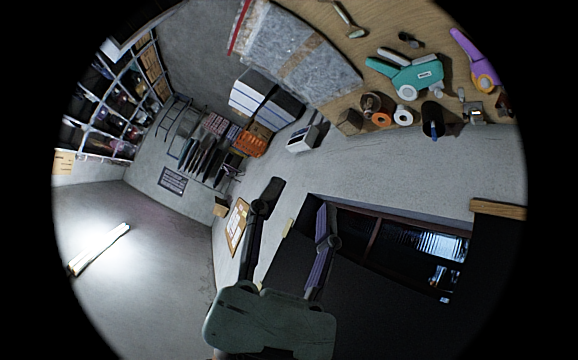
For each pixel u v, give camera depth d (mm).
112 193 1323
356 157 612
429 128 291
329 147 815
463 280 120
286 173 1122
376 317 253
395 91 307
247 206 1521
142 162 2318
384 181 451
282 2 154
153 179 2541
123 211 1287
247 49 315
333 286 423
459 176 216
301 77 434
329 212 115
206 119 3066
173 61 1207
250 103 1404
